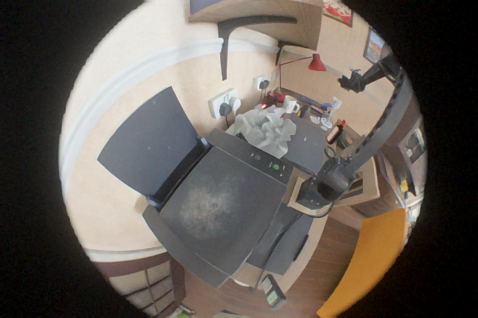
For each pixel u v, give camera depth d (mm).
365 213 670
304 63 573
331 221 825
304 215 276
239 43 240
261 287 158
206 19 87
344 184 176
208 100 333
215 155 277
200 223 186
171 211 193
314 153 406
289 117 563
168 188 255
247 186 234
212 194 222
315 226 272
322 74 551
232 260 144
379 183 373
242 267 211
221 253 152
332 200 207
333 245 642
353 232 646
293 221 266
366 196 200
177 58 143
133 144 143
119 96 80
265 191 227
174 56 130
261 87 536
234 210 205
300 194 313
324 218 283
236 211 204
